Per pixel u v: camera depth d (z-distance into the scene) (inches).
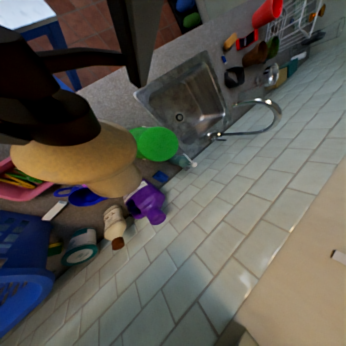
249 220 12.84
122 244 14.70
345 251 8.56
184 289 11.23
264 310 8.40
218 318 8.99
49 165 2.15
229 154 23.03
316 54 39.91
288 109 24.46
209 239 13.40
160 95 25.57
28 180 14.54
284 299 8.33
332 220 10.01
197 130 30.70
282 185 13.86
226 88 26.50
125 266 16.11
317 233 9.88
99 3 34.14
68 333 13.39
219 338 8.33
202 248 13.07
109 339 11.23
